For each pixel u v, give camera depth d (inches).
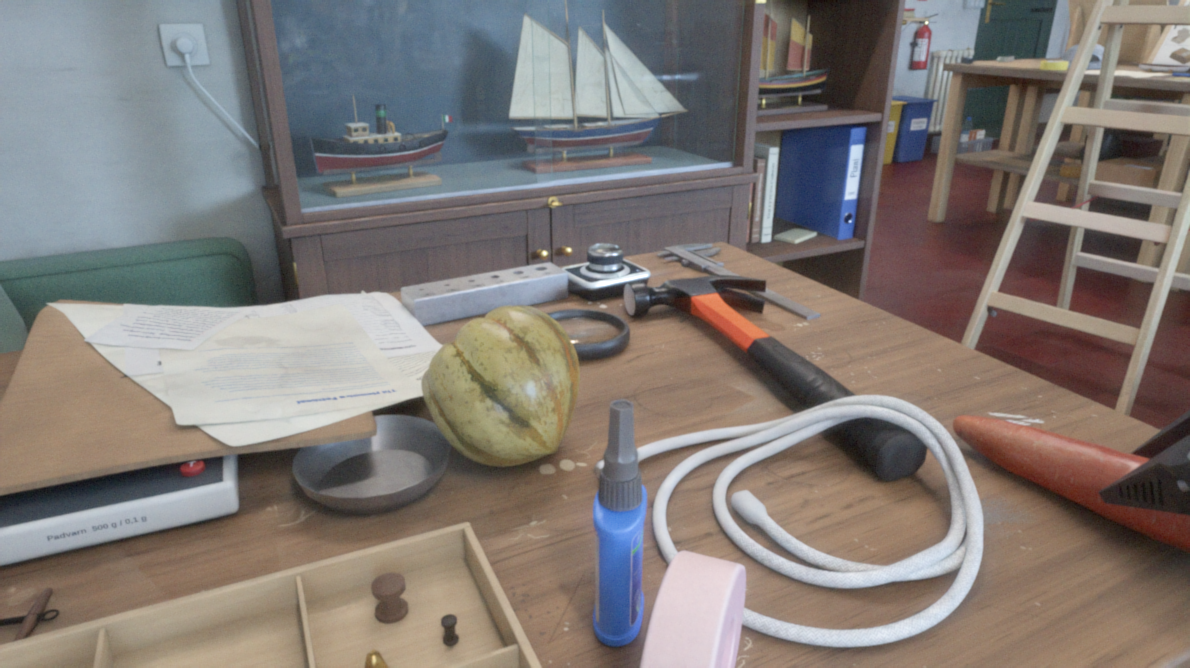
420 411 21.19
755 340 23.19
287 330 24.44
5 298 57.23
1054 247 146.29
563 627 13.85
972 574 14.64
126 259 63.59
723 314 25.17
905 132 220.34
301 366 21.69
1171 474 14.47
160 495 16.00
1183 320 112.64
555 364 17.50
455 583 14.68
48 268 61.40
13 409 18.44
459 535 15.13
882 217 166.99
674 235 75.26
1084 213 86.63
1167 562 15.42
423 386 17.93
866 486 17.86
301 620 13.80
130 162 66.49
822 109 85.74
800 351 24.78
